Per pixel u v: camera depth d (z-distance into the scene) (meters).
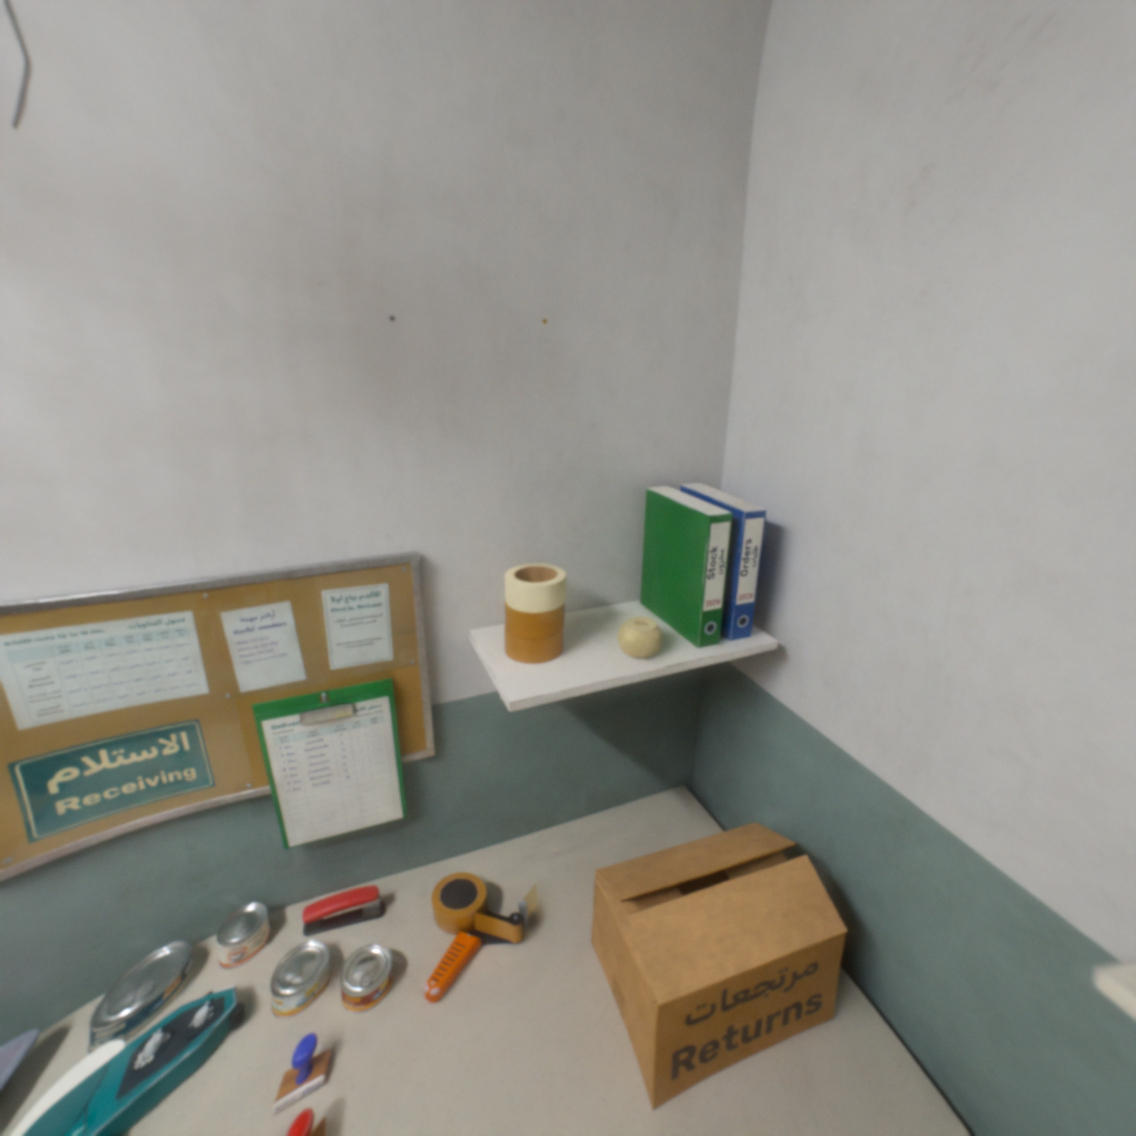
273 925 1.125
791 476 1.083
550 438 1.082
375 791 1.127
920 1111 0.933
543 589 0.973
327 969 1.022
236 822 1.067
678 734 1.459
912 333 0.825
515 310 0.986
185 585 0.893
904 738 0.923
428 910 1.161
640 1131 0.870
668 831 1.370
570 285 1.010
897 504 0.888
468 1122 0.876
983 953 0.862
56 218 0.745
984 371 0.741
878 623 0.947
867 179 0.856
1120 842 0.704
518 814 1.333
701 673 1.426
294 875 1.151
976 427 0.760
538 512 1.119
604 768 1.395
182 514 0.880
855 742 1.019
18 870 0.942
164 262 0.781
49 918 1.002
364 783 1.112
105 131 0.742
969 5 0.762
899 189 0.815
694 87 0.985
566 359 1.048
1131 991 0.540
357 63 0.800
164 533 0.878
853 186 0.878
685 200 1.042
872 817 0.999
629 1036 0.951
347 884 1.208
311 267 0.848
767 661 1.209
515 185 0.923
